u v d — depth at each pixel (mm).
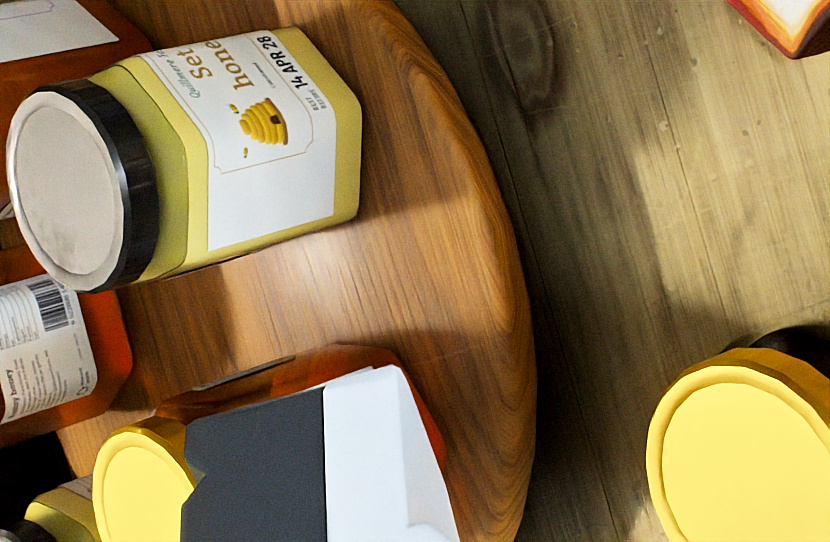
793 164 550
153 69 577
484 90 634
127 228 556
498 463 609
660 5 571
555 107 612
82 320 728
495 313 593
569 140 611
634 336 611
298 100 595
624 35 584
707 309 586
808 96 540
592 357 627
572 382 636
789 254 559
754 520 504
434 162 597
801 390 483
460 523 629
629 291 608
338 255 642
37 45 658
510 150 631
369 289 635
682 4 565
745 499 505
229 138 572
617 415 625
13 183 595
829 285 551
